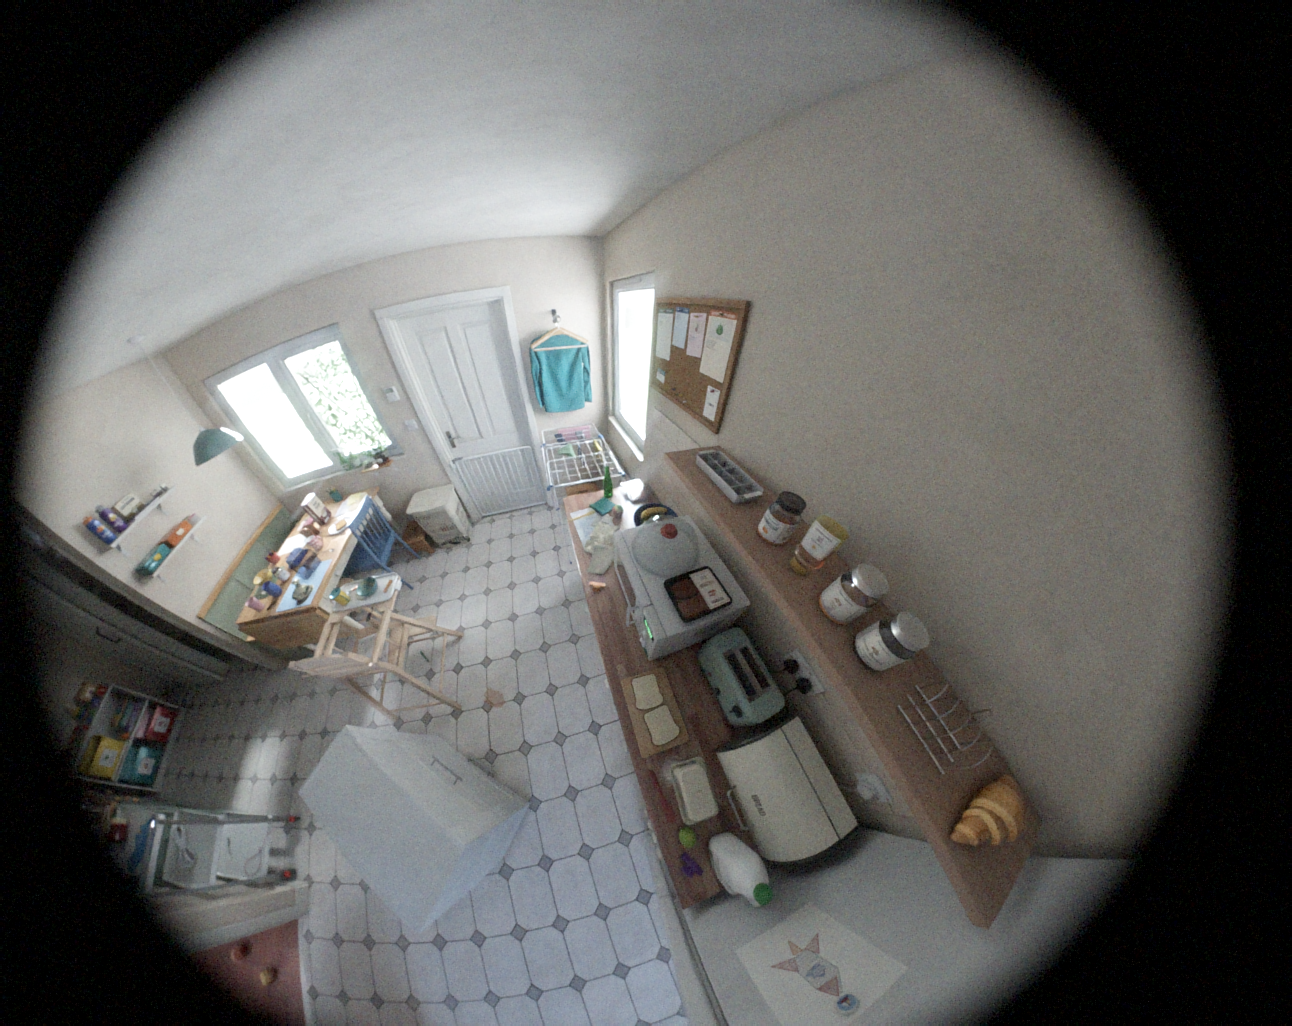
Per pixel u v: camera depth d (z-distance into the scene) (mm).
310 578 1209
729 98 226
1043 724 145
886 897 201
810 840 392
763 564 500
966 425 244
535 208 808
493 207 734
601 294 1591
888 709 288
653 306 1030
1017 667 196
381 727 1239
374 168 307
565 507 1492
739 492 662
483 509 2683
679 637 754
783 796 478
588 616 1933
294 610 1047
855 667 342
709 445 931
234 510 1159
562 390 1958
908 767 226
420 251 1045
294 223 358
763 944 230
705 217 569
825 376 449
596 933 646
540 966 510
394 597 1171
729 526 578
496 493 2615
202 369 749
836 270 341
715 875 437
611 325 1696
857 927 178
